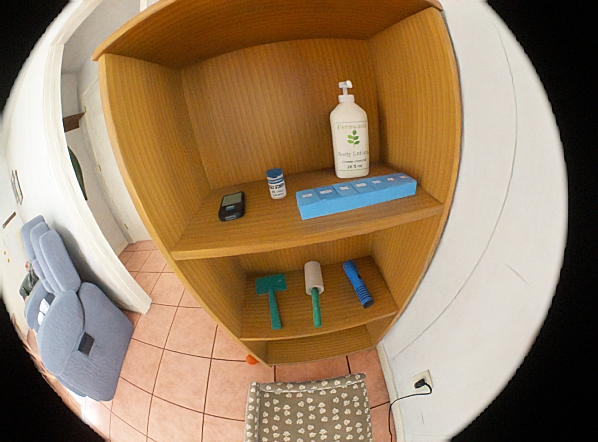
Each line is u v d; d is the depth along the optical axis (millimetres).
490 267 134
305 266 579
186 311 974
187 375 578
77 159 1064
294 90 361
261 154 433
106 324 554
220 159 435
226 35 222
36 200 473
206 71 328
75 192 573
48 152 344
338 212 272
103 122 1150
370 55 302
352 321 408
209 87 349
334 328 404
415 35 142
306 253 587
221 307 383
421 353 282
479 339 104
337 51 309
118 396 287
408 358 339
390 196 266
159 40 154
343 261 611
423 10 86
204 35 197
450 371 138
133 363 563
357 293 463
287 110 383
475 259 175
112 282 760
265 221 289
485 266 147
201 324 886
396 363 405
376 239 540
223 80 343
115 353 499
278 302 518
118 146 168
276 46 307
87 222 645
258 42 287
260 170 452
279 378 576
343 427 267
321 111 384
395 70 246
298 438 256
